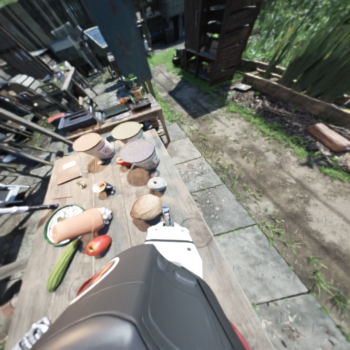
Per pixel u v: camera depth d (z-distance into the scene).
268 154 1.143
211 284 0.240
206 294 0.052
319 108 1.218
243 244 0.809
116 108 1.068
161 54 3.695
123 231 0.332
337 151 1.000
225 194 1.013
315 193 0.890
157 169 0.427
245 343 0.190
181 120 1.705
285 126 1.271
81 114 1.020
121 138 0.390
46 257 0.336
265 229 0.832
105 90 2.969
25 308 0.281
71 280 0.293
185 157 1.319
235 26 1.319
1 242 1.197
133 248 0.066
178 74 2.632
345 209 0.802
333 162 0.966
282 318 0.615
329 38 1.024
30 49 3.958
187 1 1.594
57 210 0.396
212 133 1.446
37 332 0.238
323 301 0.620
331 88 1.144
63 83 1.734
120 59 0.928
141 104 0.947
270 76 1.635
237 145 1.273
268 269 0.720
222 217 0.923
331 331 0.568
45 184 1.537
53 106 1.851
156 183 0.346
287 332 0.590
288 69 1.364
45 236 0.355
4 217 1.371
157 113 0.986
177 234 0.137
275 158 1.104
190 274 0.061
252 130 1.341
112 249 0.313
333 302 0.612
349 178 0.883
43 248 0.352
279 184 0.973
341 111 1.093
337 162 0.969
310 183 0.933
